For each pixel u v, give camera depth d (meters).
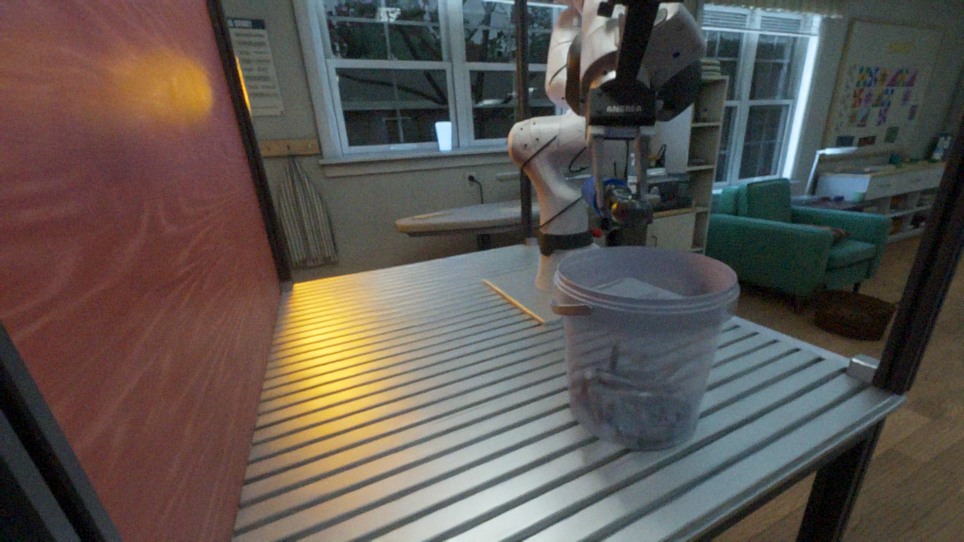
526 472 0.419
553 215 0.832
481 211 1.955
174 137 0.446
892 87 3.736
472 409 0.525
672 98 0.508
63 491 0.148
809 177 3.669
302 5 1.735
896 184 3.552
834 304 2.275
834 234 2.576
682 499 0.376
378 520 0.374
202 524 0.315
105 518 0.164
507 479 0.423
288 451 0.478
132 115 0.347
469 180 2.287
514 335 0.721
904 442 1.505
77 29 0.284
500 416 0.508
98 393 0.223
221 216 0.580
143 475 0.249
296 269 2.059
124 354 0.257
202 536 0.311
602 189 0.386
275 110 1.814
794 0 2.824
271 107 1.804
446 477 0.428
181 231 0.406
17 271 0.184
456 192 2.295
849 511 0.584
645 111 0.396
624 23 0.353
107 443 0.222
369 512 0.383
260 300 0.735
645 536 0.344
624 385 0.524
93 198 0.259
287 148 1.865
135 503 0.235
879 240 2.627
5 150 0.192
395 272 1.150
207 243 0.485
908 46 3.645
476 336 0.727
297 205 1.919
